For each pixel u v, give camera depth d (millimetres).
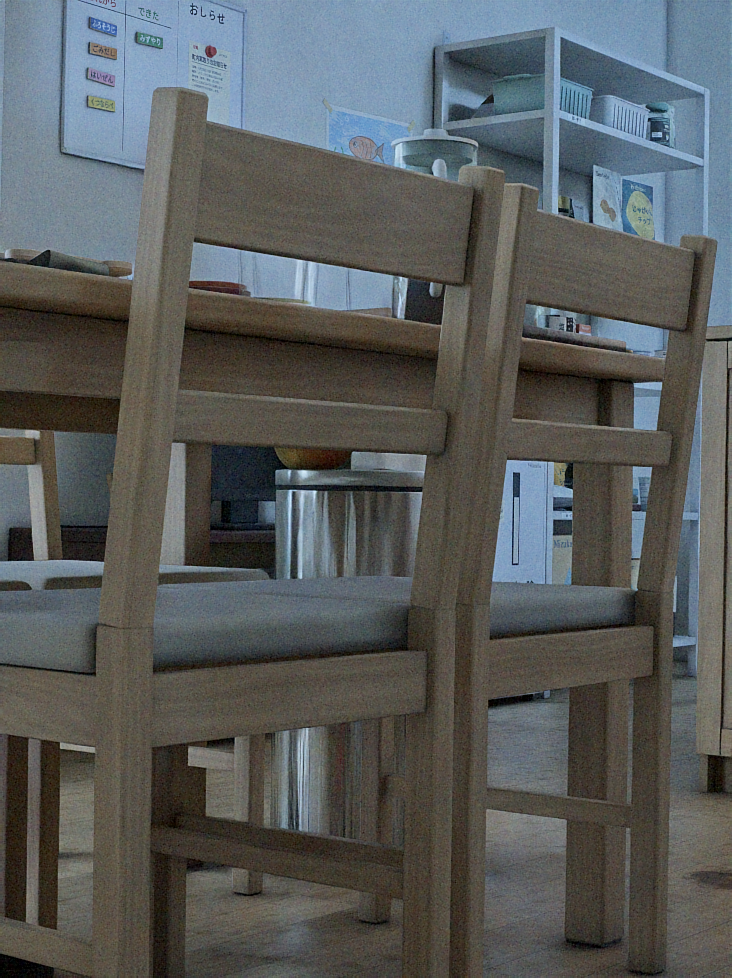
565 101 5413
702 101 5990
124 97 4471
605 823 2228
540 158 5909
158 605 1710
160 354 1433
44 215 4282
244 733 1566
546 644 1983
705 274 2157
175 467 2764
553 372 2220
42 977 1968
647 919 2182
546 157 5259
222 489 4433
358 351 1925
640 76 5749
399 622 1781
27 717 1528
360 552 2705
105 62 4419
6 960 2034
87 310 1564
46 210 4287
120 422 1451
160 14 4566
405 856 1780
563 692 5423
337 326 1809
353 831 2705
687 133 6608
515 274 1829
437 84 5496
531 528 5145
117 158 4456
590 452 2016
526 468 5120
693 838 3084
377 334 1861
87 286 1541
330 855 1965
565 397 2254
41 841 2250
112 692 1453
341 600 1848
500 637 2319
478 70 5699
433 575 1763
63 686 1501
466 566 1855
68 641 1483
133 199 4513
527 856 2907
